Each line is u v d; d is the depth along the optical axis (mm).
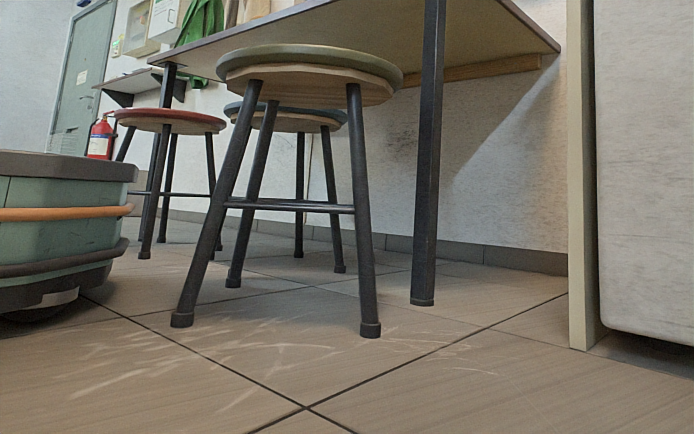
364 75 632
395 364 462
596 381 447
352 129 627
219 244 1247
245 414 345
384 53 1266
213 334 531
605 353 533
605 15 577
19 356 443
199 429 322
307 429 328
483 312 695
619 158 537
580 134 581
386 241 1434
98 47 3563
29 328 525
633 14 556
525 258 1146
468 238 1262
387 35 1124
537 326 631
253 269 981
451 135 1357
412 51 1237
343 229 1560
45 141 4010
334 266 992
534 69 1214
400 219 1422
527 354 513
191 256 1123
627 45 554
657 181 509
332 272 991
